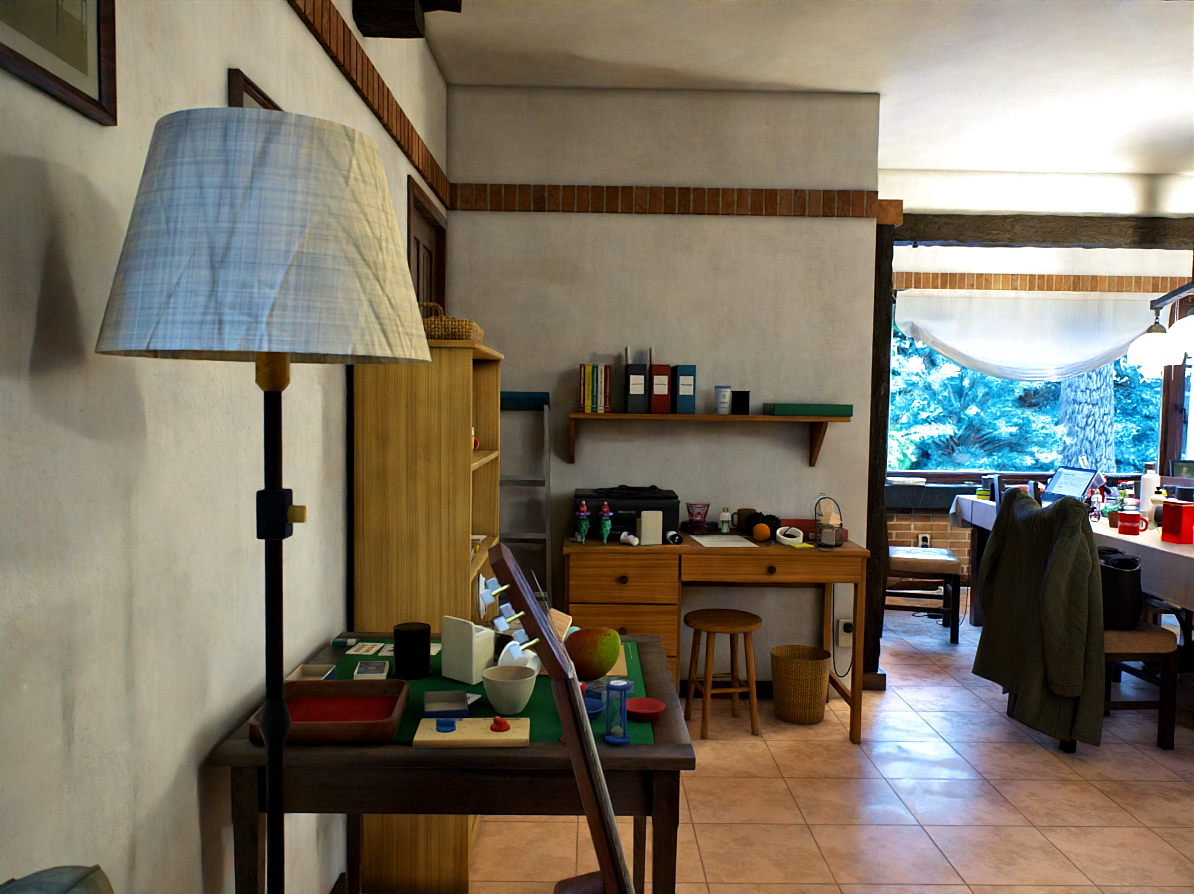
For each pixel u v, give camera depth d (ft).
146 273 3.189
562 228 13.009
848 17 10.401
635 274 13.060
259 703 5.838
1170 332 14.960
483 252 13.013
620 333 13.106
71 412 3.678
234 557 5.392
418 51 10.766
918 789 10.340
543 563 13.286
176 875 4.685
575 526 12.089
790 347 13.151
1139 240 17.092
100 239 3.876
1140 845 9.097
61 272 3.595
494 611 10.307
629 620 11.491
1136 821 9.623
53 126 3.528
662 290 13.079
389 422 7.774
